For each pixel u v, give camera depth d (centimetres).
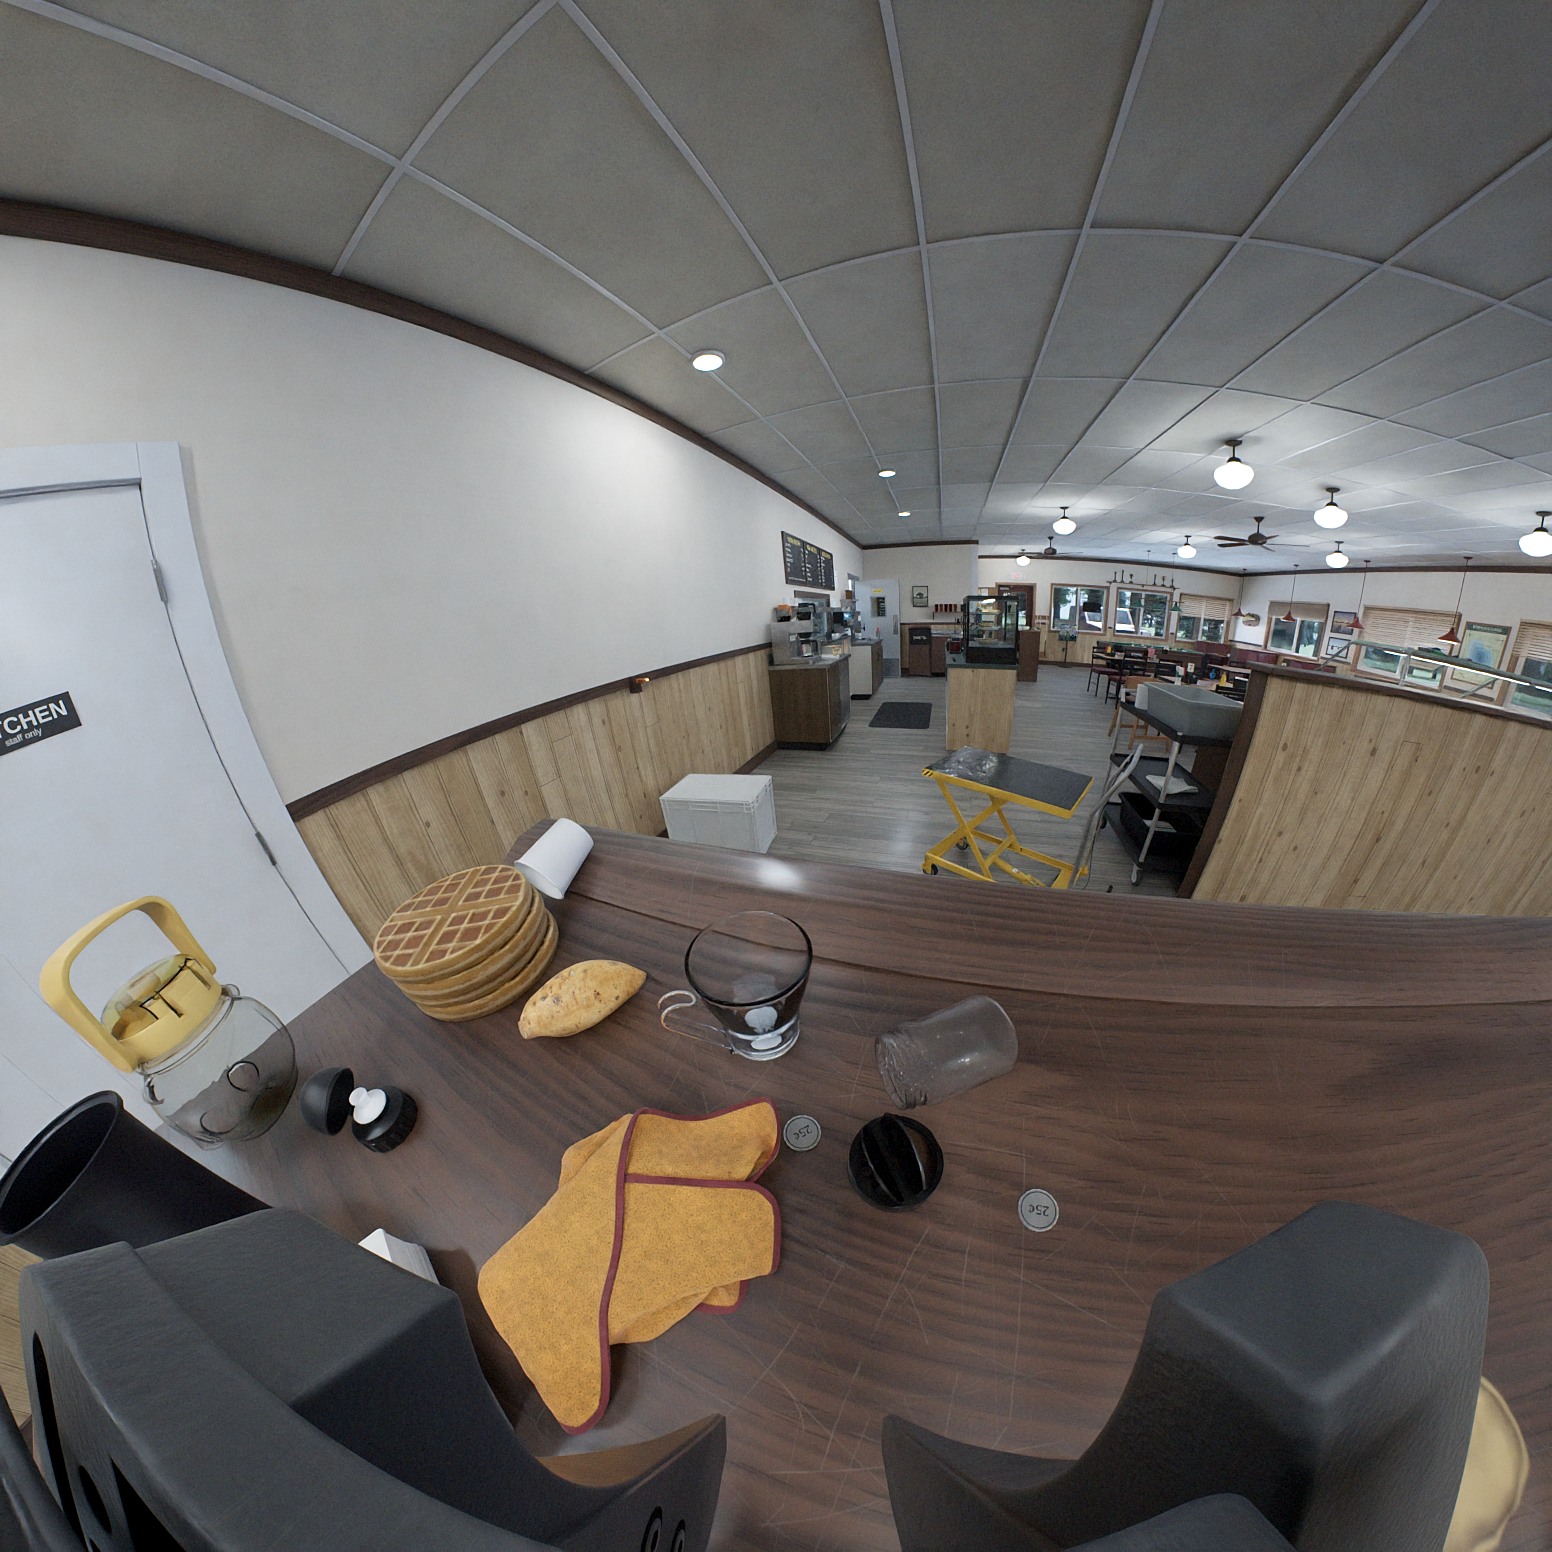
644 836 53.7
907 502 457.9
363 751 100.1
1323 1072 14.3
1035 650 692.0
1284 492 202.6
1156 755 336.1
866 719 522.7
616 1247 13.9
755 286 103.1
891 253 84.7
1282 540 331.0
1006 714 331.5
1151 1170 14.7
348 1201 13.8
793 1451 6.7
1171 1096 18.1
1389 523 162.2
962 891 37.4
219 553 50.2
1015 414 205.9
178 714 49.1
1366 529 196.6
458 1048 26.9
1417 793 76.9
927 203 61.2
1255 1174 11.7
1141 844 179.3
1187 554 445.9
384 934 30.3
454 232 48.4
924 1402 8.0
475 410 105.5
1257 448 156.2
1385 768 83.1
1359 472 122.0
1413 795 78.2
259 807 70.1
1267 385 95.6
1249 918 25.9
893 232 74.9
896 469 337.8
